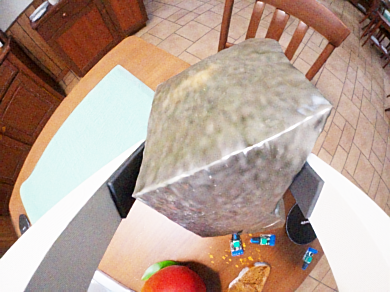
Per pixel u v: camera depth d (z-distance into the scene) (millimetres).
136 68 395
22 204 306
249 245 279
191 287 193
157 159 51
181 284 194
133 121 345
